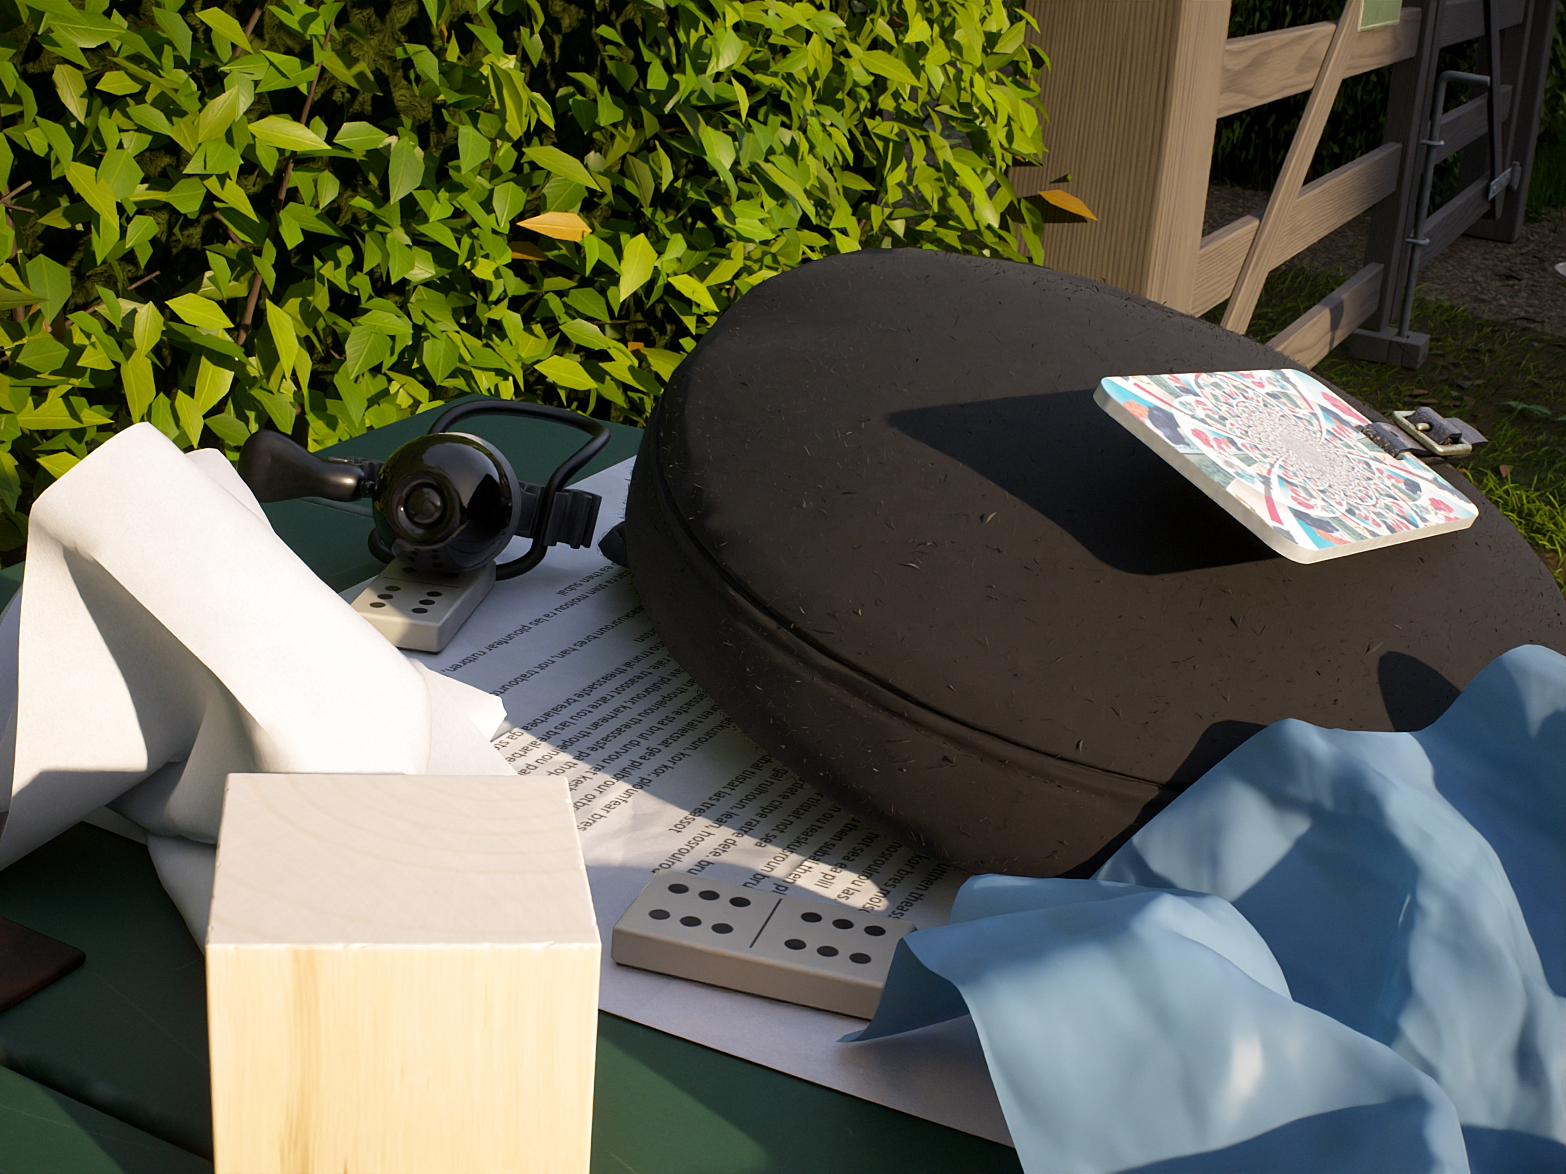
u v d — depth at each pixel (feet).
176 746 1.216
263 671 1.111
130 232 3.095
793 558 1.288
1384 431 1.407
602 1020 1.130
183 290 3.661
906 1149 1.039
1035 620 1.231
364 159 3.542
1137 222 5.960
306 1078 0.878
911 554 1.270
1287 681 1.216
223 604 1.123
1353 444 1.367
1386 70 16.120
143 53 3.032
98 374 3.251
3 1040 1.055
